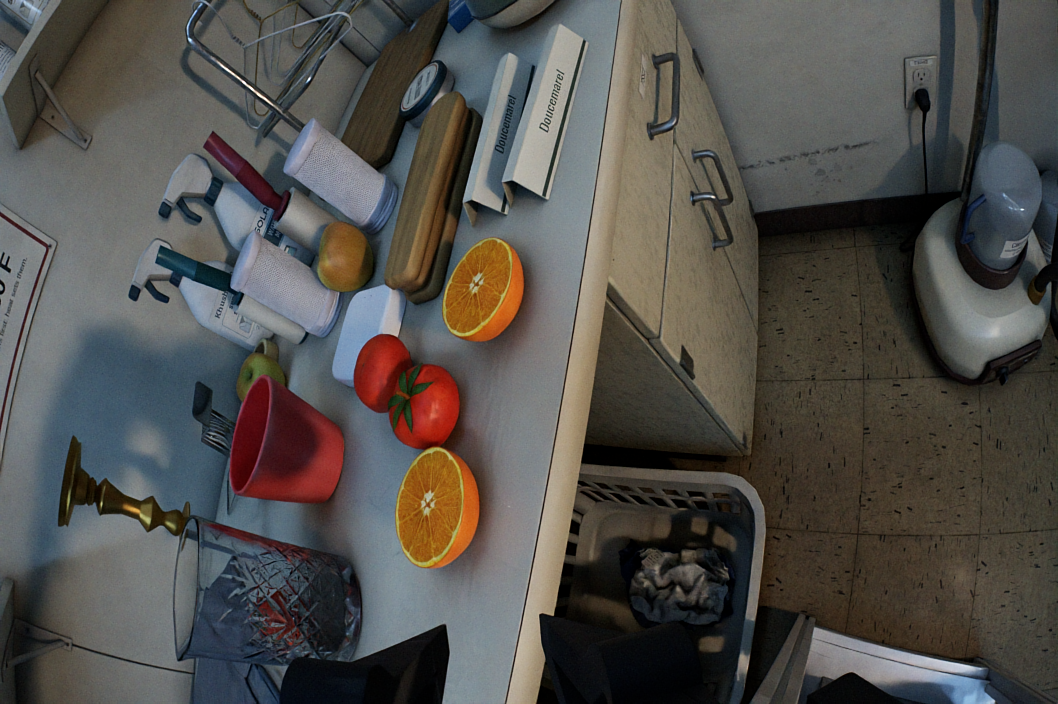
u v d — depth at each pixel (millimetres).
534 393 309
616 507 1146
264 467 351
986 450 619
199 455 646
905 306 836
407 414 316
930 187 756
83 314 485
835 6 543
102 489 320
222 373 691
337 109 881
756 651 817
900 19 497
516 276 318
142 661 496
